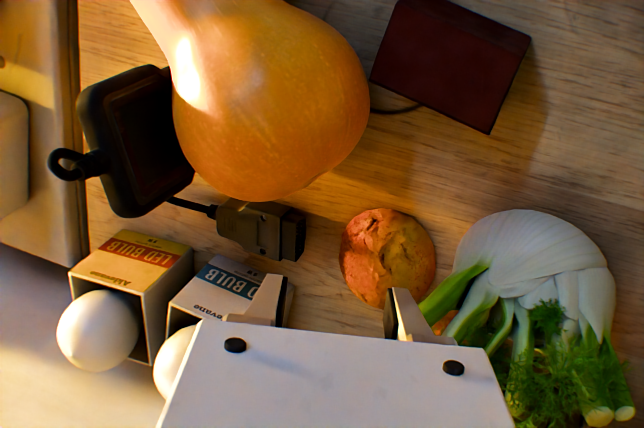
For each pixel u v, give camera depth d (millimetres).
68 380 569
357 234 484
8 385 553
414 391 178
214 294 509
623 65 390
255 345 191
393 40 378
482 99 376
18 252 719
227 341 187
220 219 511
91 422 533
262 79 352
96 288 552
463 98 379
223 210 506
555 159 428
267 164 365
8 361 577
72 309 491
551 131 422
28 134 592
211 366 177
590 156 420
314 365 184
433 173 461
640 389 478
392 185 475
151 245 556
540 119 421
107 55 507
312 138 364
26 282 677
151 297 509
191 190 535
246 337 194
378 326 531
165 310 534
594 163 421
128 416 545
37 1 532
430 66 377
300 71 357
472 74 371
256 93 352
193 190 534
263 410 161
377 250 471
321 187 495
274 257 504
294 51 359
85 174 365
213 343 189
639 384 477
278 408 163
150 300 508
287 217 490
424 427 162
